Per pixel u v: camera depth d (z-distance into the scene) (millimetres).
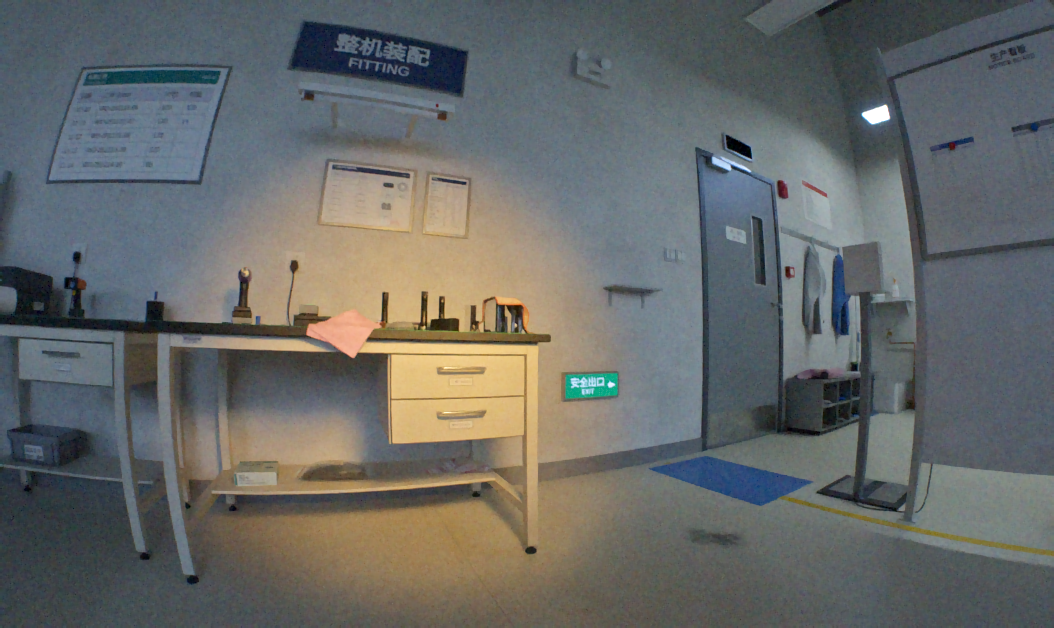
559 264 2249
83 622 417
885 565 1006
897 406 3589
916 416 1310
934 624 658
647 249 2562
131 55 1097
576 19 2390
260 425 1487
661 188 2653
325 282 1662
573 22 2376
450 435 1209
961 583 777
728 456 2562
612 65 2513
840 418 3276
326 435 1631
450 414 1179
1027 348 944
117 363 802
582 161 2354
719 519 1571
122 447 789
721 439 2842
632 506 1769
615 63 2527
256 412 1482
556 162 2267
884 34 3771
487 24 2076
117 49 1045
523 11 2196
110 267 1142
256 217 1506
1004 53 877
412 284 1860
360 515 1507
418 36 1876
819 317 3403
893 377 4010
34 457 723
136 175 1190
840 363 3843
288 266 1573
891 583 900
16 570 408
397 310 1821
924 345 1302
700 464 2401
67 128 947
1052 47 695
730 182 3029
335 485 1324
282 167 1561
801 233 3535
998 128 975
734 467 2297
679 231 2712
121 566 689
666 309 2617
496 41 2103
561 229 2265
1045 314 886
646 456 2478
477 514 1643
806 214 3609
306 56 1584
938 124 1194
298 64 1567
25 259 869
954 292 1204
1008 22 826
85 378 737
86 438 1034
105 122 1068
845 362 3908
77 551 636
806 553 1194
